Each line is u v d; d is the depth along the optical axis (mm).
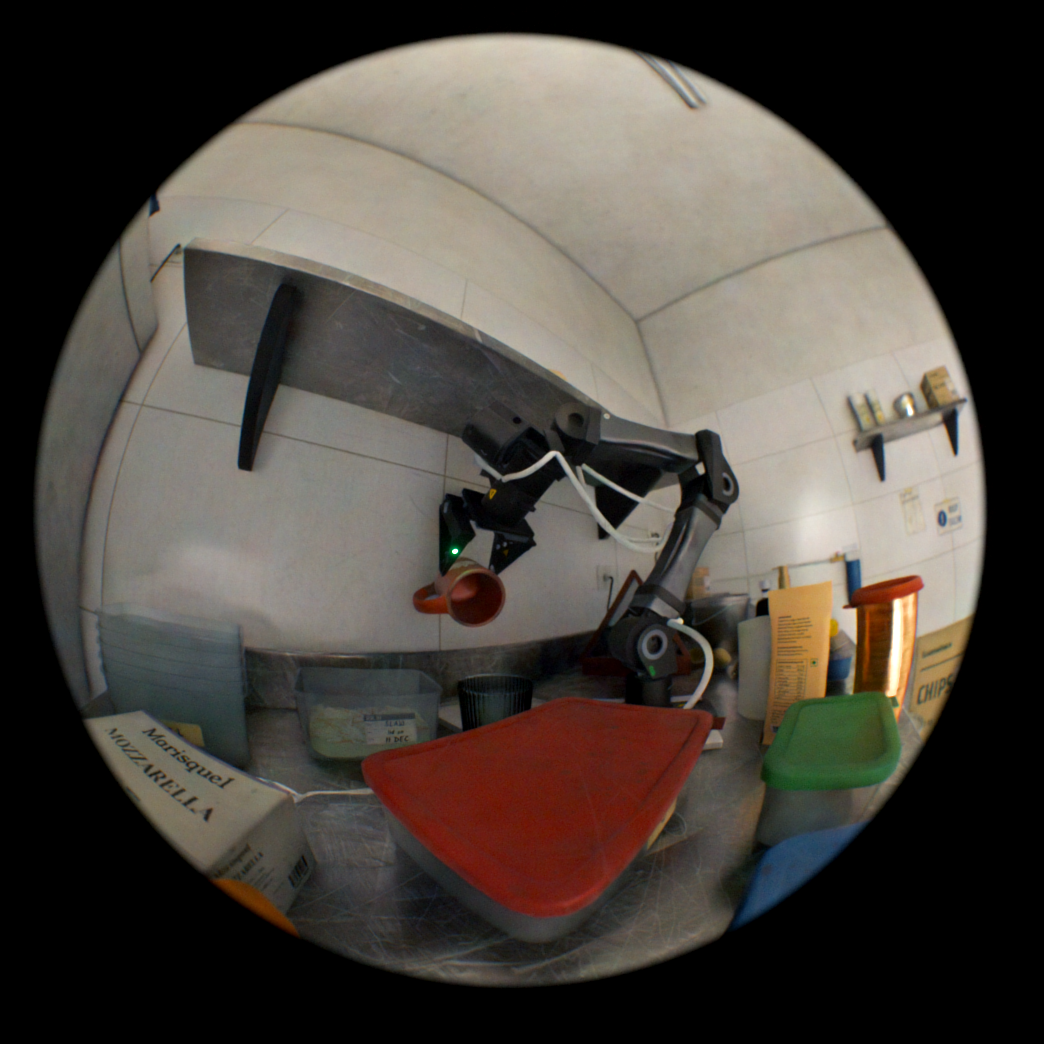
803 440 1073
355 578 479
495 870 64
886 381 618
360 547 497
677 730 184
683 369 1676
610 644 381
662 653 324
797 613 198
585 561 895
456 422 617
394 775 138
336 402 509
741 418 1366
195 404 319
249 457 361
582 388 1115
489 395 531
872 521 735
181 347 288
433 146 739
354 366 426
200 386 325
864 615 135
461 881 91
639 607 406
